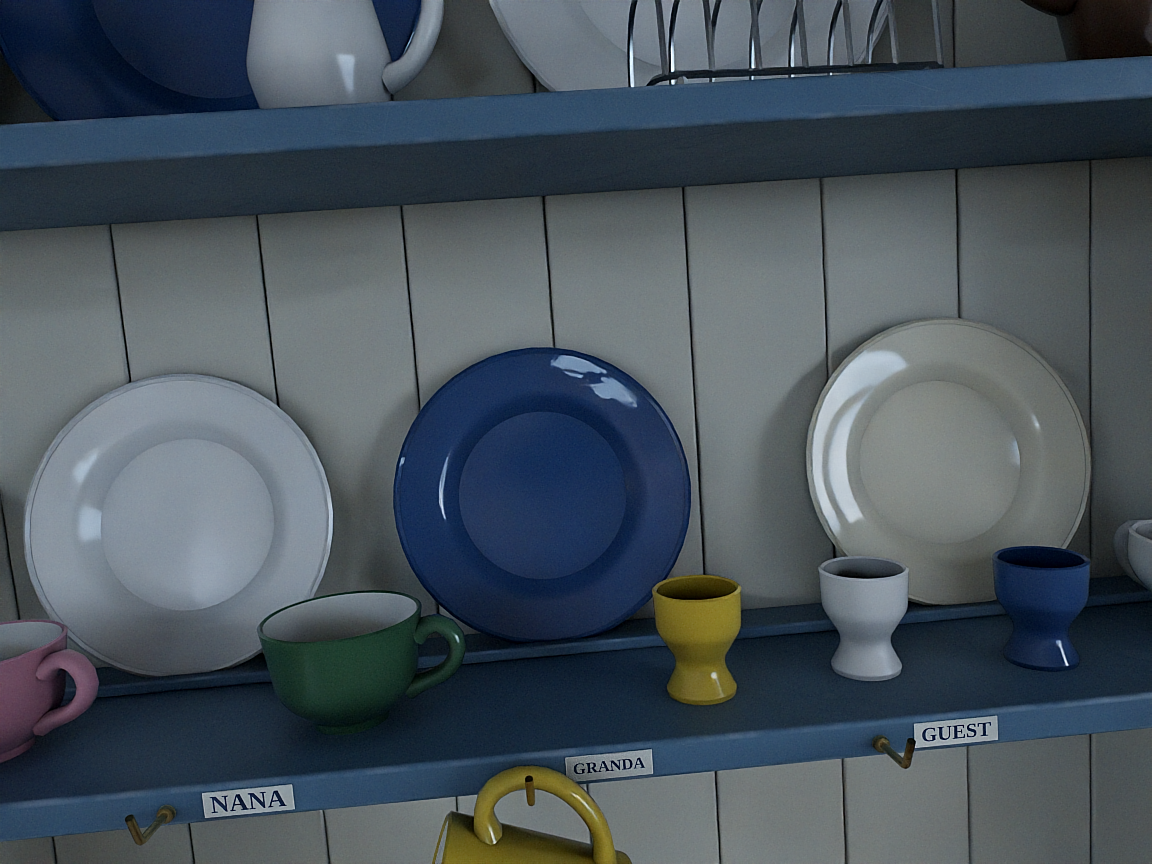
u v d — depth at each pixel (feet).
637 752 1.452
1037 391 2.003
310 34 1.379
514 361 1.952
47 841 2.056
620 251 1.975
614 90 1.332
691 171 1.758
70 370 1.935
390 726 1.587
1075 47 1.591
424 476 1.928
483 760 1.444
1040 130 1.591
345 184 1.622
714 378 2.021
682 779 2.130
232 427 1.924
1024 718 1.489
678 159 1.616
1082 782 2.193
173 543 1.931
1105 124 1.579
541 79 1.777
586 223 1.963
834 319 2.021
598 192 1.957
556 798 2.117
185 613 1.915
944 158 1.827
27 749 1.599
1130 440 2.097
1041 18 1.969
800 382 2.034
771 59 1.830
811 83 1.346
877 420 2.021
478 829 1.373
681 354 2.010
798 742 1.470
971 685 1.581
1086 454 1.986
